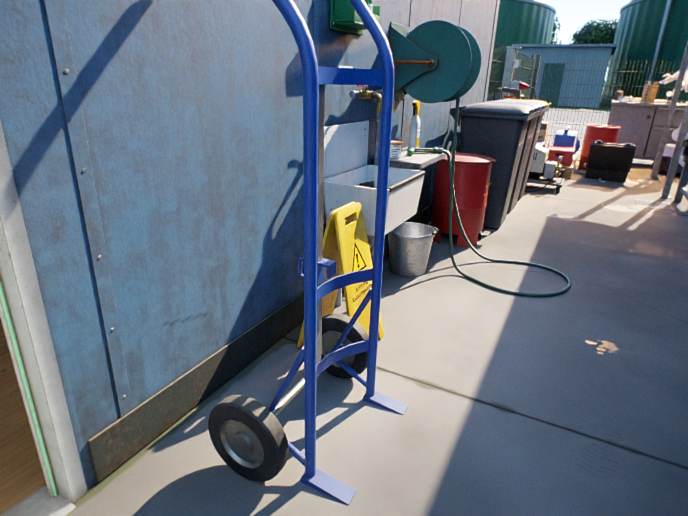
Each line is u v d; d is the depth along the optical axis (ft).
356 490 4.124
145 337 4.284
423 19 8.923
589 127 19.290
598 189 16.428
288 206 5.993
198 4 4.085
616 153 17.197
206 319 4.994
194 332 4.865
